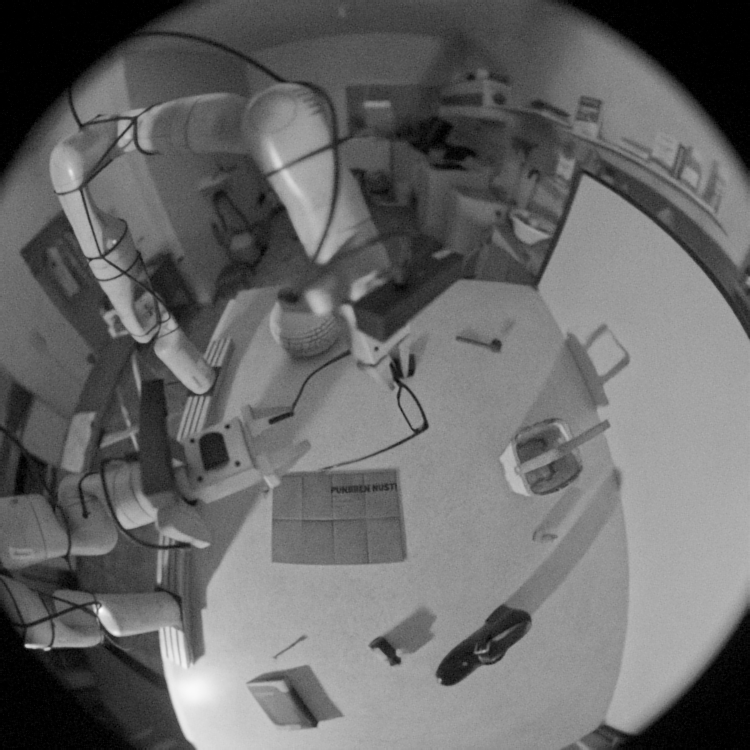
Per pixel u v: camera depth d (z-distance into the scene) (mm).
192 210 1683
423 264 205
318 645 380
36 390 811
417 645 379
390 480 578
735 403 151
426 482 576
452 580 456
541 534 458
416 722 250
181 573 412
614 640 269
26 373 693
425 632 395
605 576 393
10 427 537
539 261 1053
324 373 739
